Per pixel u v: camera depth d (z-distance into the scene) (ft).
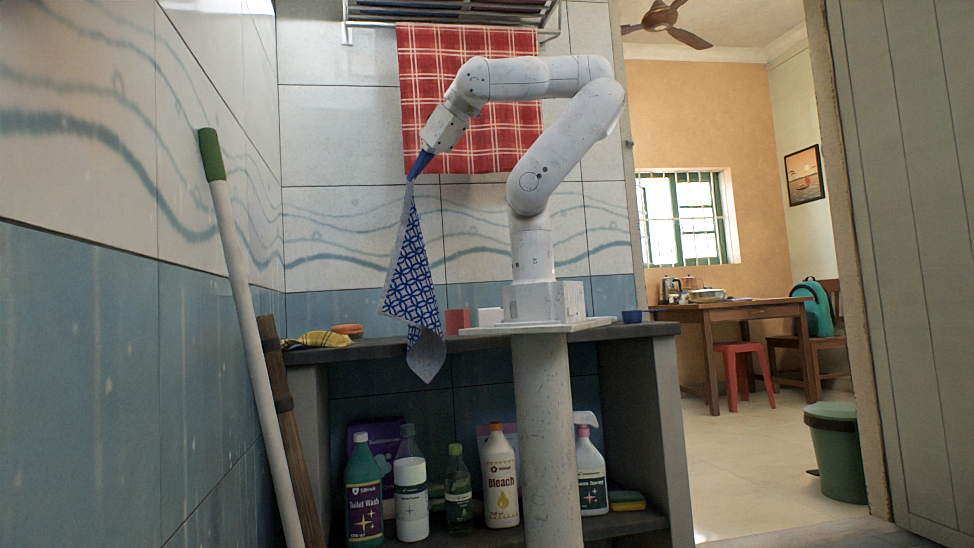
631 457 4.616
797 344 12.717
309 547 3.212
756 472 7.749
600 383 5.166
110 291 1.499
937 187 5.069
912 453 5.447
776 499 6.712
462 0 4.962
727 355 11.838
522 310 3.083
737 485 7.282
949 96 4.922
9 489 1.046
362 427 4.419
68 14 1.349
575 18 5.567
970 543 4.926
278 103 4.908
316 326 4.766
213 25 2.748
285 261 4.773
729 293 14.163
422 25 4.665
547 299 3.004
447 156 4.578
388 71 5.131
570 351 5.186
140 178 1.741
